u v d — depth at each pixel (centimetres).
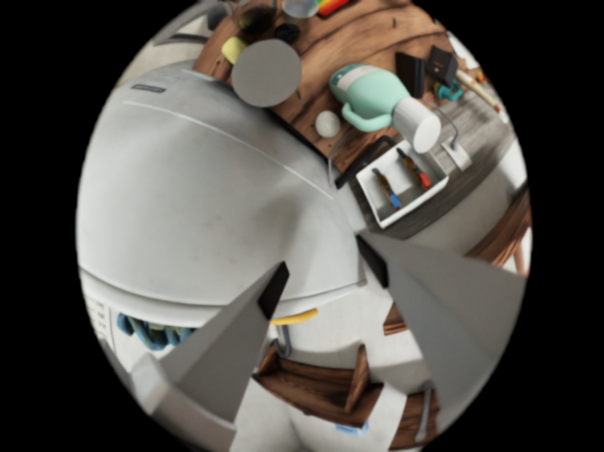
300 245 18.9
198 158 11.4
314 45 13.4
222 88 20.5
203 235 9.7
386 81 11.7
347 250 30.5
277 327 63.5
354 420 12.4
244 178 16.1
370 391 22.2
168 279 6.0
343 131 34.9
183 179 9.4
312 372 42.2
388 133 35.7
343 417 14.8
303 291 15.7
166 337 8.3
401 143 29.7
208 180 11.8
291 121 30.1
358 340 36.0
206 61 9.7
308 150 42.3
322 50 14.5
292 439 26.1
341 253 27.5
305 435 27.7
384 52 12.2
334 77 19.4
